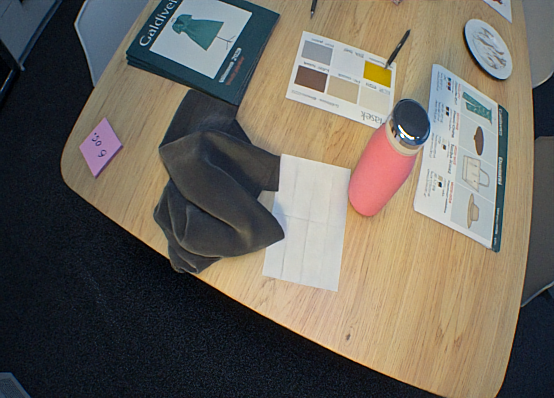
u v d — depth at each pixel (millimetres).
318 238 550
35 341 1145
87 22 651
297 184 574
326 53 648
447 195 570
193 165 529
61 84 1506
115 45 785
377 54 654
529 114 635
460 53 669
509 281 528
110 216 554
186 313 1220
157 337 1190
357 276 534
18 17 1325
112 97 621
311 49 650
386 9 694
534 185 713
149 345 1180
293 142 595
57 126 1435
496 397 1106
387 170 416
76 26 608
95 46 700
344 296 525
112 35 762
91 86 1495
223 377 1158
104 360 1152
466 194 571
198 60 625
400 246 547
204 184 528
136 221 553
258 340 1199
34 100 1484
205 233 513
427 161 587
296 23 671
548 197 639
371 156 432
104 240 1287
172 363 1165
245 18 655
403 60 653
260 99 618
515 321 505
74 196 1336
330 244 547
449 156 591
